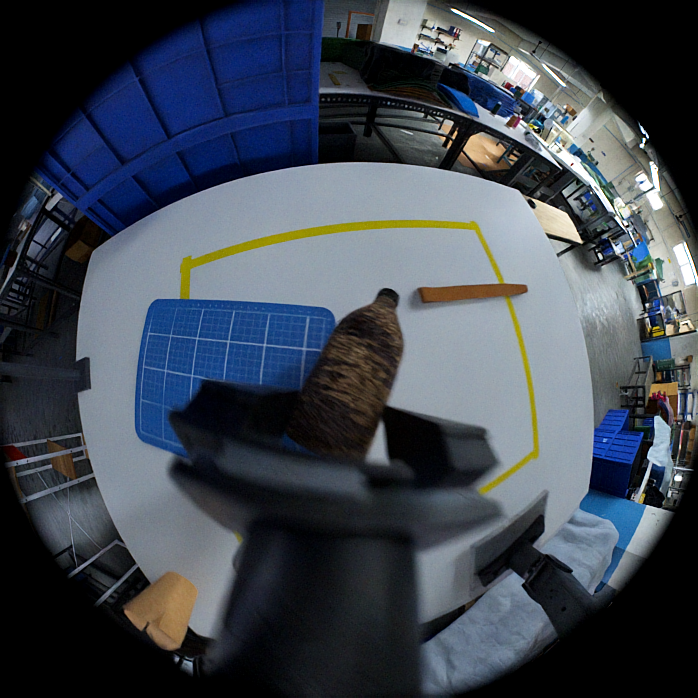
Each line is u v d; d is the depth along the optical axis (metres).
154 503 0.174
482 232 0.314
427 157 1.375
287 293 0.249
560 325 0.314
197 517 0.184
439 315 0.271
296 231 0.265
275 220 0.264
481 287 0.284
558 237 0.850
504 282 0.301
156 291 0.225
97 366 0.190
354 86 0.385
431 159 1.376
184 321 0.224
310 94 0.190
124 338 0.207
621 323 1.678
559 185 1.143
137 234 0.232
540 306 0.310
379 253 0.274
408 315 0.264
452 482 0.064
